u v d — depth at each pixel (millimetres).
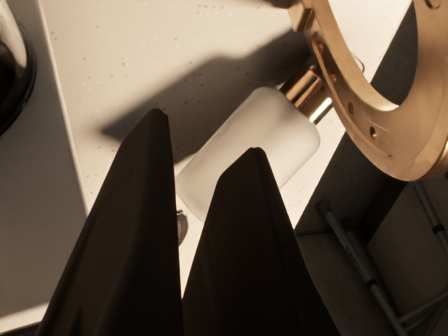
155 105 383
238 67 380
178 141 412
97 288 116
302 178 480
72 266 125
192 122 403
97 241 122
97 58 346
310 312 118
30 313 218
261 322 122
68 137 251
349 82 316
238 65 379
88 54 342
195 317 137
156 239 106
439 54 237
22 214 234
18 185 240
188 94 385
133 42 345
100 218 124
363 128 314
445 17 228
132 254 102
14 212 235
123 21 333
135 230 106
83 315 117
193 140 415
